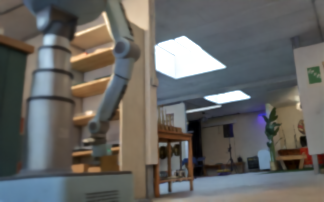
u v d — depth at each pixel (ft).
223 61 20.421
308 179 11.763
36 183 2.403
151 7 10.739
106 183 2.770
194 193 9.734
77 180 2.473
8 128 4.049
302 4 14.007
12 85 4.207
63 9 3.491
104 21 11.321
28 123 2.972
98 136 4.041
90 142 3.848
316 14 14.940
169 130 11.349
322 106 15.957
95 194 2.623
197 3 13.148
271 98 33.141
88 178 2.586
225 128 34.250
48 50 3.241
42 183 2.371
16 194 2.483
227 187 11.286
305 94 16.456
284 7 14.129
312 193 6.461
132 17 10.751
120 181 2.943
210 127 42.349
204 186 13.603
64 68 3.320
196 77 23.362
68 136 3.156
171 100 29.020
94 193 2.614
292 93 31.673
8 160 3.973
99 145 4.038
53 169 2.905
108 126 4.198
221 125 41.715
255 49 18.831
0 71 4.073
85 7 3.542
